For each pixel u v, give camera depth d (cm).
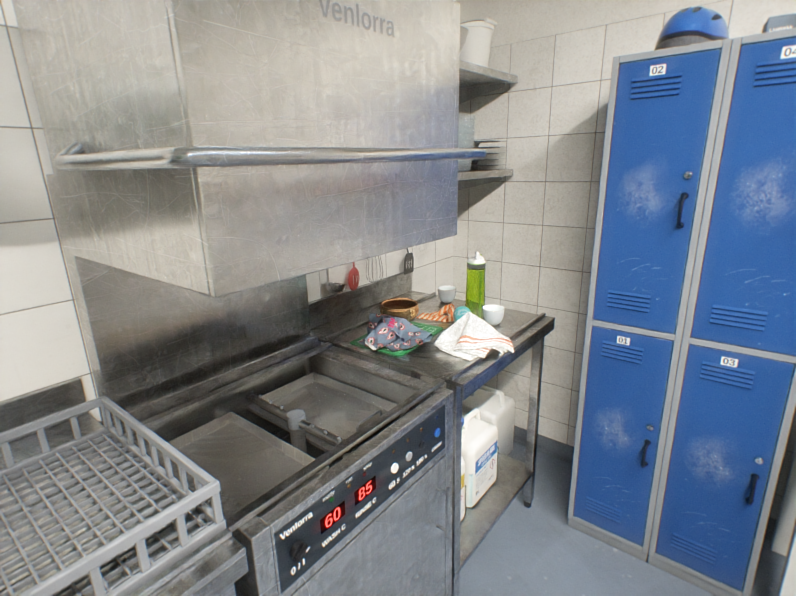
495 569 174.0
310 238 77.9
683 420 153.9
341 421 133.5
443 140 103.9
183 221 66.6
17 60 98.4
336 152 70.5
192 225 65.2
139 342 117.3
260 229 69.9
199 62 58.9
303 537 88.8
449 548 141.5
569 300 214.6
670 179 140.0
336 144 79.1
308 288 172.0
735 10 155.3
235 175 65.3
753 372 138.3
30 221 104.3
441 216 108.2
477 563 176.7
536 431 193.2
